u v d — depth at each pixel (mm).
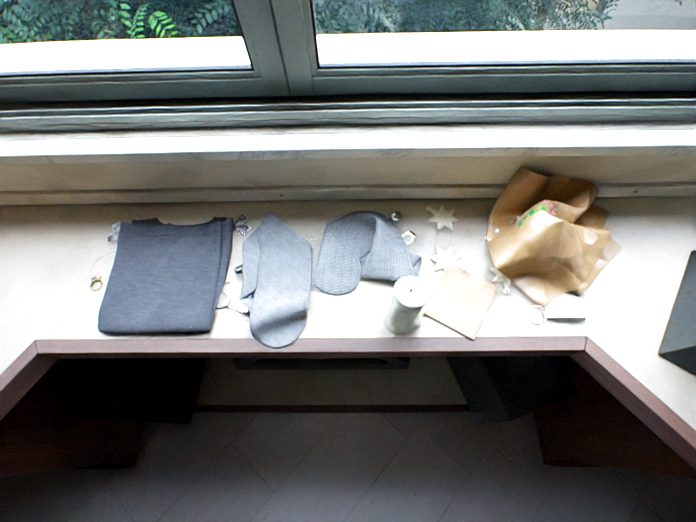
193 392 1122
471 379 1017
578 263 560
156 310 559
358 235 622
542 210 546
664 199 647
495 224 622
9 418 743
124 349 552
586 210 638
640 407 519
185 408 1076
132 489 1134
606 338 546
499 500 1103
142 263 602
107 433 1033
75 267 613
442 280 583
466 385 1076
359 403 1142
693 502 1090
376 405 1139
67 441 891
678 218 630
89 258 619
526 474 1130
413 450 1165
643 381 519
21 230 645
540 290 571
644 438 731
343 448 1171
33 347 556
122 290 579
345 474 1140
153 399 908
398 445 1171
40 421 816
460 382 1122
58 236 639
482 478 1128
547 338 547
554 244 536
